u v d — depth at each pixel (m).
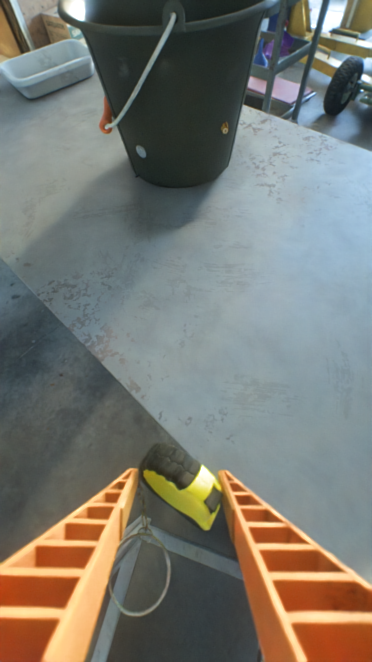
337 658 0.058
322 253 0.436
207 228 0.478
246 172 0.544
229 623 0.841
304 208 0.487
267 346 0.368
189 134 0.432
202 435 0.321
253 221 0.479
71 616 0.058
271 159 0.559
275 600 0.063
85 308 0.415
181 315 0.399
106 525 0.093
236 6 0.440
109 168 0.579
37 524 0.994
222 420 0.327
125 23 0.469
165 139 0.439
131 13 0.466
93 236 0.486
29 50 2.764
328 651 0.058
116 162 0.587
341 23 2.641
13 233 0.503
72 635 0.059
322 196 0.498
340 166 0.535
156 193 0.531
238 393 0.341
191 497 0.118
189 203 0.511
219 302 0.405
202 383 0.350
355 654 0.058
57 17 2.531
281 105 1.930
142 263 0.450
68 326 0.402
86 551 0.082
